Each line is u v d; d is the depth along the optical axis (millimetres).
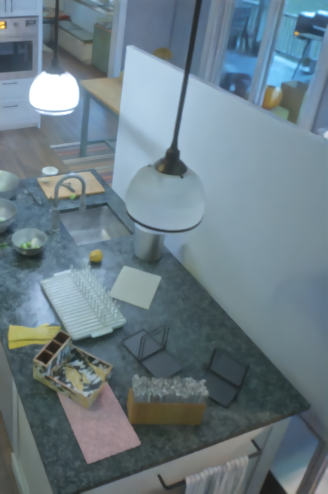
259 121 1983
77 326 2148
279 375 1982
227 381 1950
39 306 2294
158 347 2094
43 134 6332
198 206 1608
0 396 2640
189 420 1772
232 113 2124
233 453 1922
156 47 7231
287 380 1961
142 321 2228
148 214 1613
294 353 1987
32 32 5841
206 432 1757
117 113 4624
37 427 1762
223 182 2248
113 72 7171
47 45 10435
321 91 4873
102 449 1690
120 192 3248
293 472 2316
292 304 1961
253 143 2033
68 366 1934
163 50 6870
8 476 2504
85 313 2219
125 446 1702
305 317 1905
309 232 1827
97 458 1661
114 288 2407
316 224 1791
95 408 1831
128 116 2991
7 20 5677
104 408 1831
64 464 1645
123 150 3118
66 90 2531
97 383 1916
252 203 2091
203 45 6525
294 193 1868
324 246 1771
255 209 2080
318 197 1765
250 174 2076
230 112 2135
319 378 1879
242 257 2204
